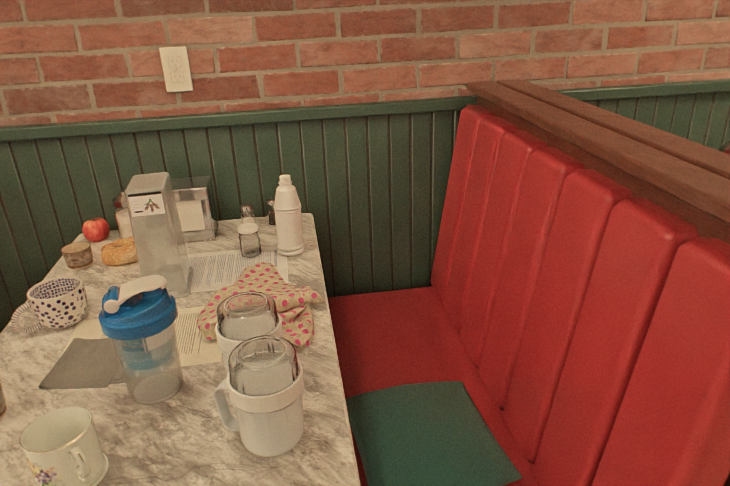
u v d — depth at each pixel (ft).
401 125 5.478
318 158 5.484
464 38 5.274
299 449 2.685
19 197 5.216
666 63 5.671
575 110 3.992
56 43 4.791
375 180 5.663
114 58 4.908
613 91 5.578
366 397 4.193
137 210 3.768
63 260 4.726
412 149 5.590
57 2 4.673
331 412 2.911
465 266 5.004
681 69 5.722
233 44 5.008
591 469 3.088
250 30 4.977
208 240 4.974
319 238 5.826
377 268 6.068
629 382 2.741
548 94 4.582
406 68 5.311
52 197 5.260
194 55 4.989
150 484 2.527
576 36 5.429
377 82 5.321
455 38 5.272
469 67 5.392
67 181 5.222
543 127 3.826
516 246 4.024
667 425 2.477
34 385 3.208
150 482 2.538
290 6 4.943
